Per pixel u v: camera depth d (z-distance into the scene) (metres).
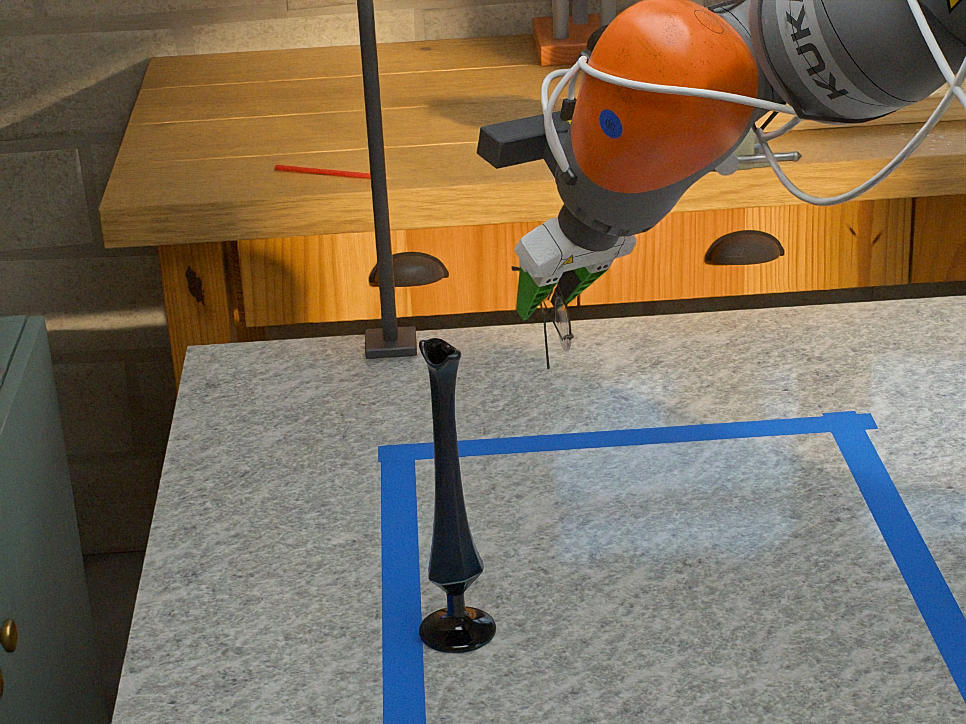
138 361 3.270
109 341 3.250
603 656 1.726
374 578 1.861
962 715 1.625
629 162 1.492
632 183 1.512
